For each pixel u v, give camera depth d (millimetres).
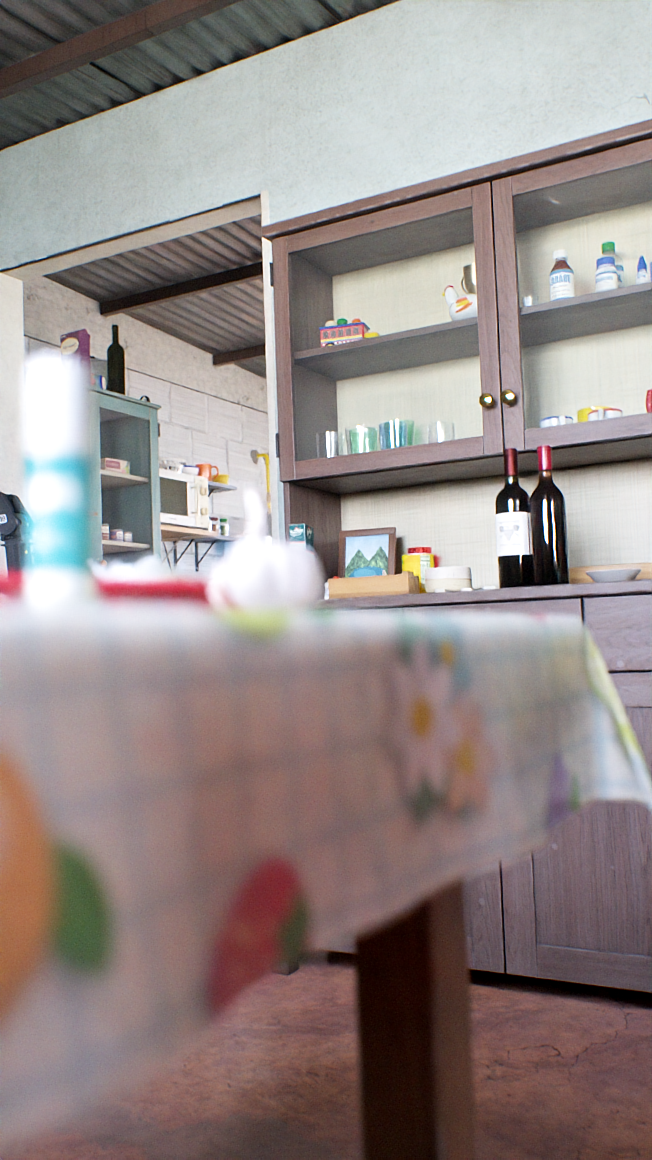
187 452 5440
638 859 1969
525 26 2600
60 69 2908
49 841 255
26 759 254
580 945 2017
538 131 2573
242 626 349
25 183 3455
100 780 275
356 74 2838
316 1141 1573
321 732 383
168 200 3152
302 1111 1675
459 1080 635
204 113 3096
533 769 565
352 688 410
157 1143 1585
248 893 335
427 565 2402
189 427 5473
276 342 2583
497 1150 1524
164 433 5282
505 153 2614
